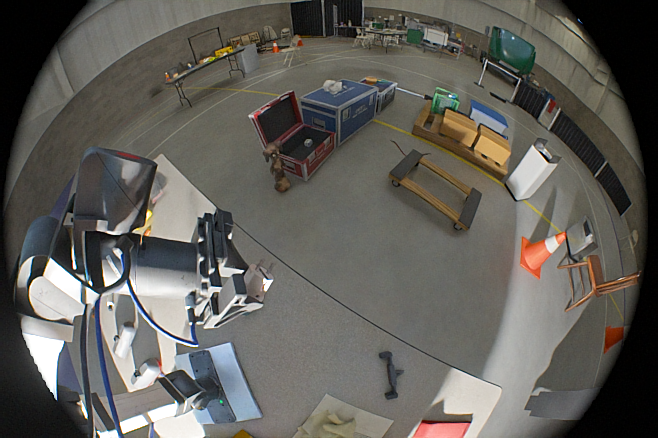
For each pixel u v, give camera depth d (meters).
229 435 0.243
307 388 0.333
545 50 3.738
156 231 0.567
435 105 1.993
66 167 2.562
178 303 0.434
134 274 0.101
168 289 0.125
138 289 0.105
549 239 0.890
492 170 1.632
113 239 0.094
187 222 0.581
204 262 0.145
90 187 0.063
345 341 0.392
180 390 0.199
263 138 1.467
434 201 1.353
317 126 1.826
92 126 3.098
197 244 0.154
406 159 1.562
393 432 0.253
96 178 0.066
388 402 0.302
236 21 5.511
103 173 0.070
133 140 2.751
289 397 0.320
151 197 0.665
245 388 0.317
